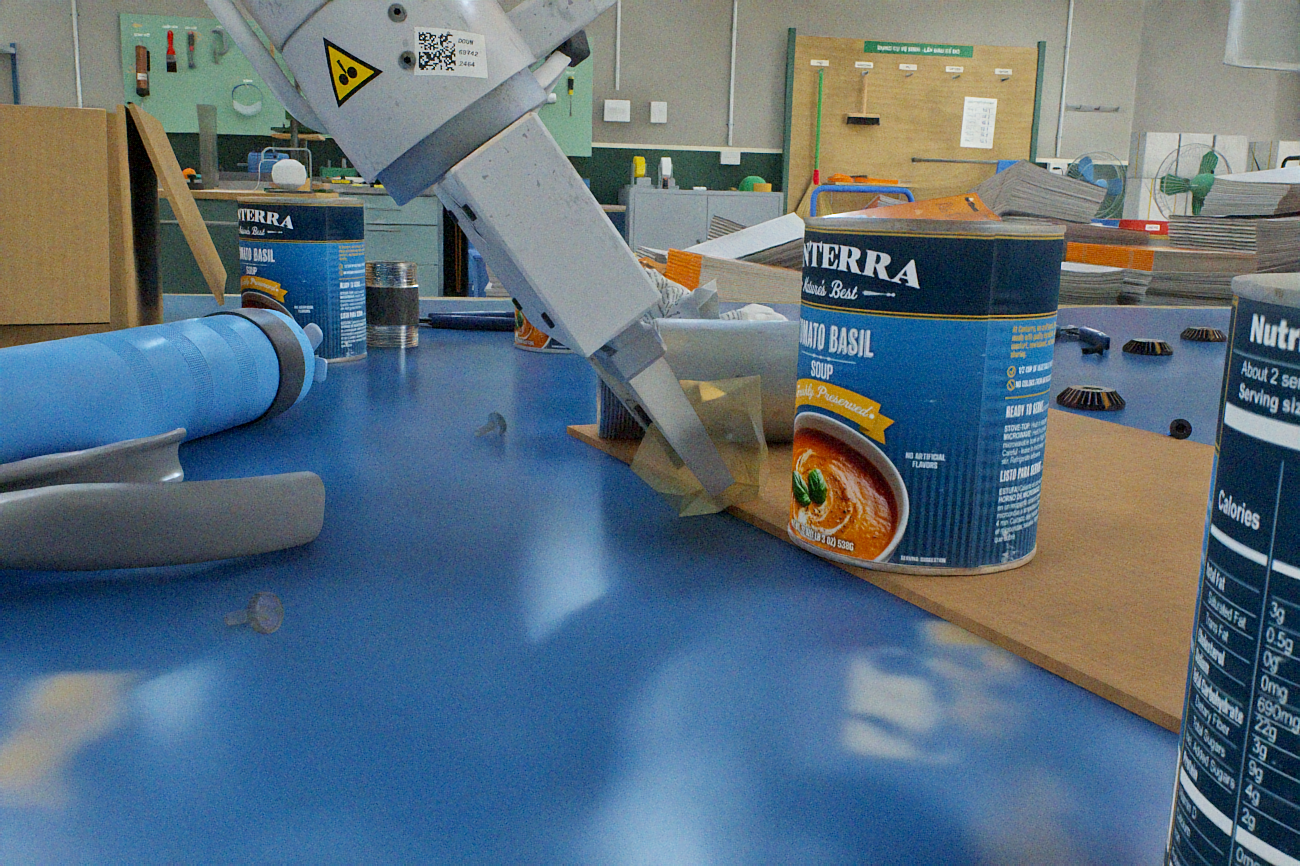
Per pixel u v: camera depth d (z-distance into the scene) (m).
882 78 7.449
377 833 0.241
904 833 0.246
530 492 0.514
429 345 0.977
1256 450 0.191
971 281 0.383
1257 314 0.192
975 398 0.391
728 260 1.702
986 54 7.531
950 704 0.310
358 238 0.874
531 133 0.378
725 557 0.430
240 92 6.902
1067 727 0.298
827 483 0.413
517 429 0.647
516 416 0.684
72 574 0.392
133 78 6.792
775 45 7.403
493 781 0.263
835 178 7.332
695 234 7.072
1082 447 0.620
